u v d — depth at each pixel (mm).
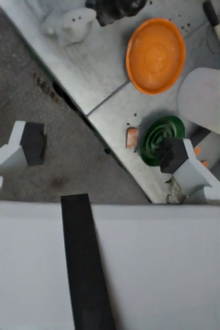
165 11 297
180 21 319
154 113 403
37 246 57
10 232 57
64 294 52
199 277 63
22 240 57
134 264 61
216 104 325
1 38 846
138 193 1983
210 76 346
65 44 235
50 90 1090
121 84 335
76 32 176
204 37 358
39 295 50
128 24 285
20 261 54
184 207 77
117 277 58
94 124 352
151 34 296
